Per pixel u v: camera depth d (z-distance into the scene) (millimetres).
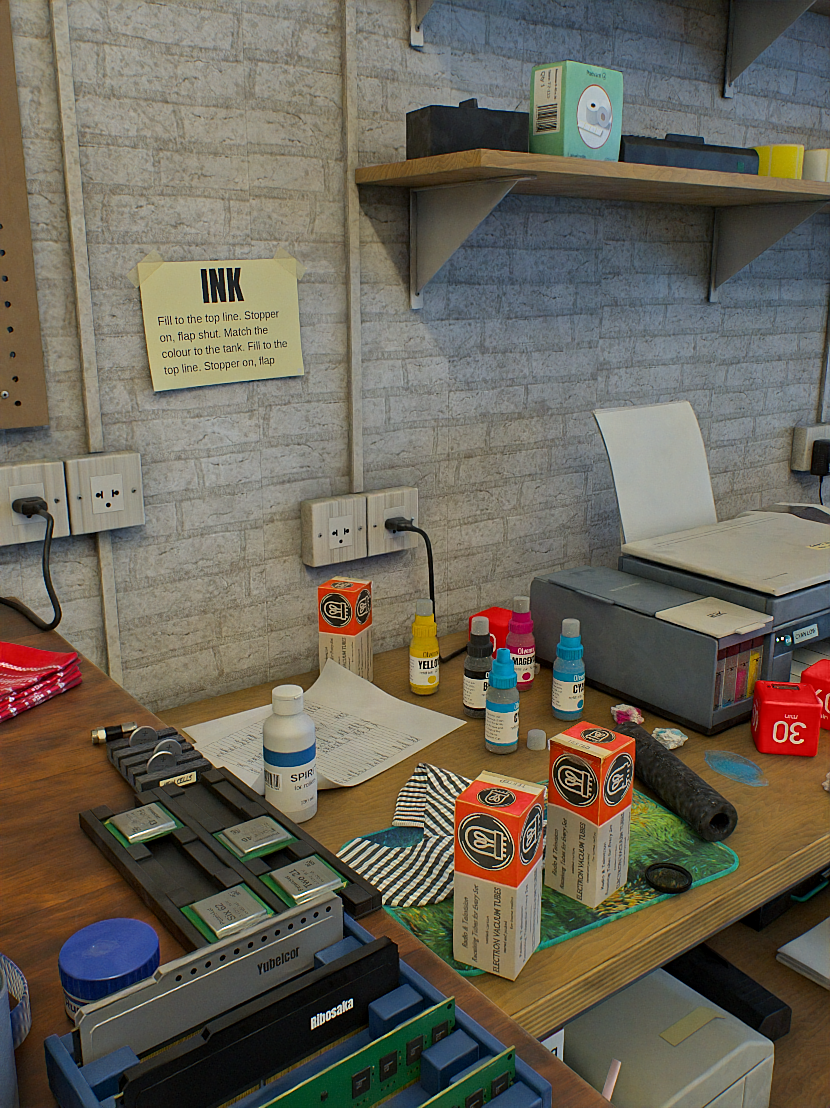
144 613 1191
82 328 1069
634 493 1429
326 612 1251
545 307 1475
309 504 1272
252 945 447
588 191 1341
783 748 1096
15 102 974
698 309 1683
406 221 1298
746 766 1073
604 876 828
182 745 701
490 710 1092
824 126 1786
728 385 1774
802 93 1730
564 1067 430
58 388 1077
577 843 825
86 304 1066
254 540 1261
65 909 538
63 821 626
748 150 1451
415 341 1346
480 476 1467
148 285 1109
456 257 1358
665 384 1672
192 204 1123
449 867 871
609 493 1644
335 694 1257
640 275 1582
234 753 1104
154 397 1143
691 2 1525
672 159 1360
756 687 1129
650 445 1461
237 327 1182
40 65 1001
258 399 1223
